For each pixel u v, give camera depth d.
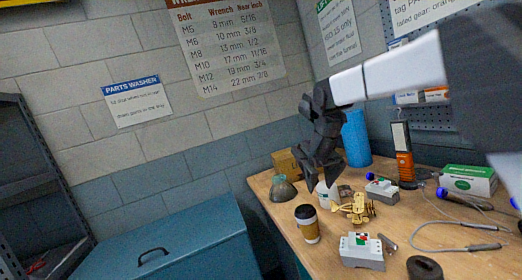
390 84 0.257
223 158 1.268
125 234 1.059
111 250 0.935
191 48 1.153
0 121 0.953
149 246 0.873
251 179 1.243
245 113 1.279
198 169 1.231
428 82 0.211
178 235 0.893
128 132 1.107
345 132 0.957
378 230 0.557
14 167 0.985
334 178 0.496
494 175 0.571
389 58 0.247
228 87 1.232
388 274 0.431
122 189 1.126
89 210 1.091
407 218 0.570
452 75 0.176
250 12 1.225
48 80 0.988
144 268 0.734
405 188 0.697
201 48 1.168
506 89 0.149
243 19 1.218
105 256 0.897
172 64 1.135
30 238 1.030
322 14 1.112
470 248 0.426
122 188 1.126
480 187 0.564
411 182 0.732
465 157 0.678
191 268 0.756
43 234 1.044
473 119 0.173
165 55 1.120
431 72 0.203
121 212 1.136
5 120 0.958
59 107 1.011
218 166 1.264
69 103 1.021
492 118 0.161
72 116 1.029
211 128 1.229
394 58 0.241
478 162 0.648
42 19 0.960
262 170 1.349
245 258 0.814
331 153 0.473
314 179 0.461
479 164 0.648
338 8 0.995
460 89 0.174
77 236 1.088
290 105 1.360
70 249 0.989
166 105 1.142
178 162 1.195
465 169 0.617
